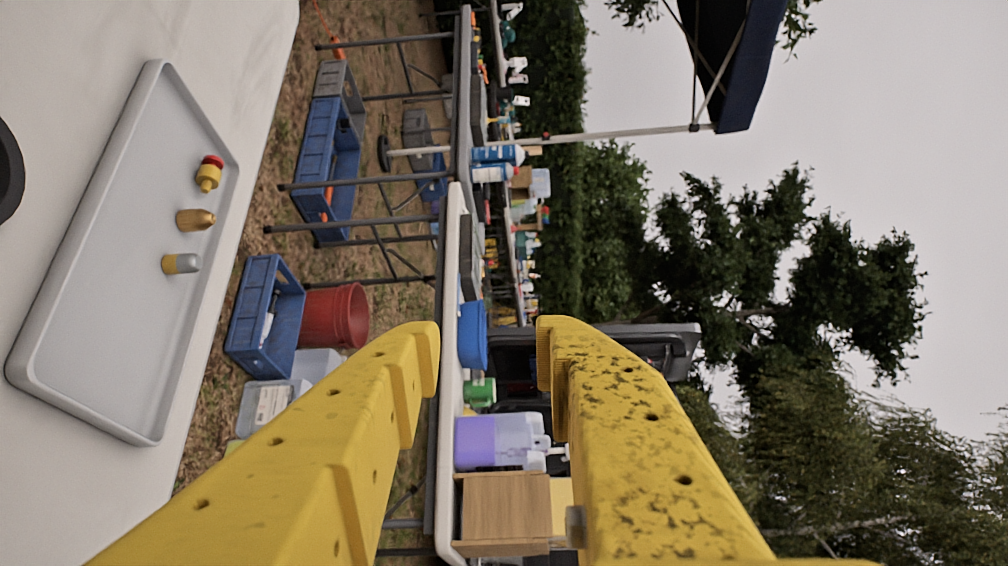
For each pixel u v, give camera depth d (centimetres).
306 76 274.6
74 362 34.4
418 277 250.4
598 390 7.1
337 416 6.8
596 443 6.2
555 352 8.0
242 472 6.0
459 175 221.3
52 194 34.0
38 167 33.2
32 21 33.4
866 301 1539.2
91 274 36.1
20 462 30.8
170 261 42.6
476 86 251.3
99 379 36.2
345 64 287.1
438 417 168.6
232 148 54.5
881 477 1124.3
